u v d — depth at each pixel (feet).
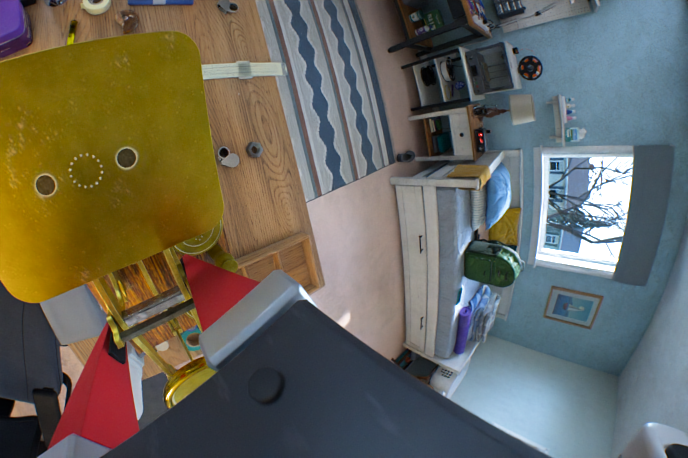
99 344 0.258
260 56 1.675
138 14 1.199
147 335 0.559
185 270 0.353
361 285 5.996
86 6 0.970
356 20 5.606
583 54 3.157
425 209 5.675
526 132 5.207
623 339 2.826
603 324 3.494
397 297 7.010
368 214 5.966
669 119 1.707
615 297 3.244
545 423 3.214
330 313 5.474
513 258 4.450
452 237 5.271
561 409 3.245
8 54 0.781
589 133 3.622
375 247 6.194
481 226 5.782
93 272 0.224
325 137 5.124
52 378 1.446
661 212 2.101
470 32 5.578
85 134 0.190
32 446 0.811
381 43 6.174
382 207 6.260
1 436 0.739
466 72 5.056
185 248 0.549
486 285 6.597
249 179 1.680
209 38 1.467
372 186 6.002
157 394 2.085
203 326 0.197
